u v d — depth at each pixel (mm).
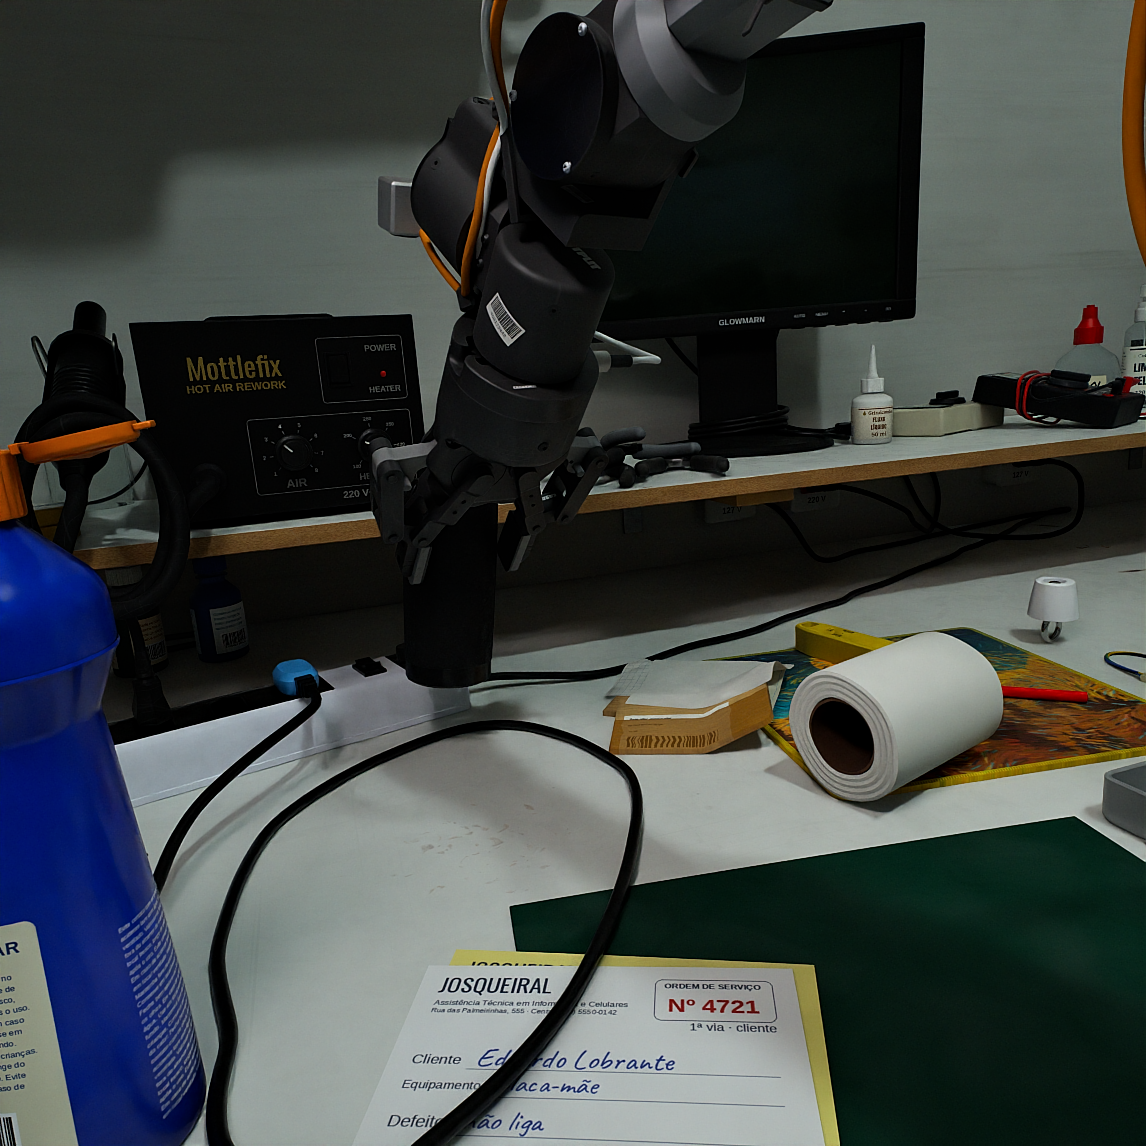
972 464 781
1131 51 206
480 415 410
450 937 378
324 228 881
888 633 752
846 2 1008
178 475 601
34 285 815
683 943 360
